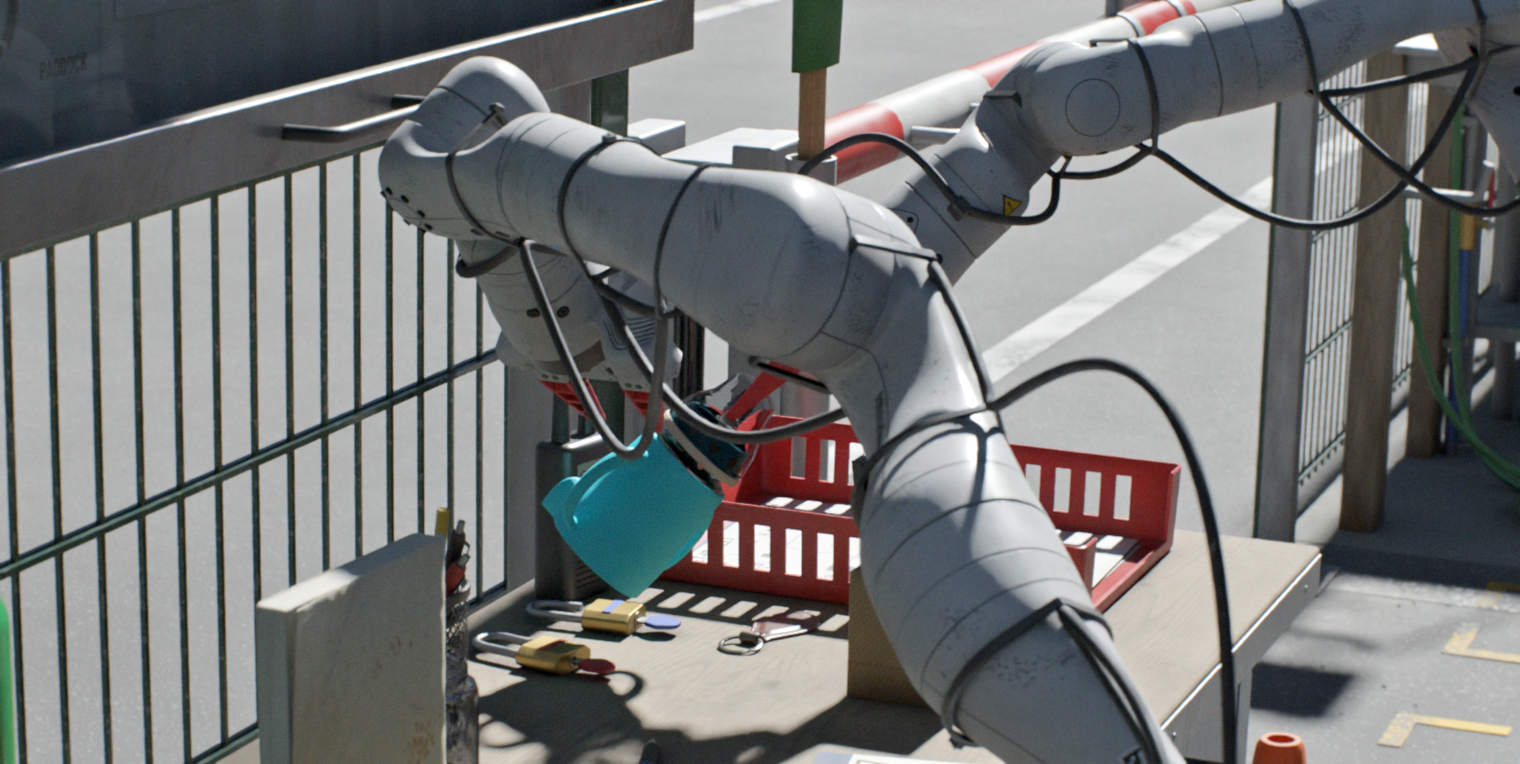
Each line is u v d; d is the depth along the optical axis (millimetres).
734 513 2381
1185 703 2191
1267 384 5146
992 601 1507
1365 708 4610
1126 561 2477
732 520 2383
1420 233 5892
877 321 1667
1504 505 5667
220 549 2333
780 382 2165
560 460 2326
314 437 2431
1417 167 2227
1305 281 5100
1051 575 1521
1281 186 5073
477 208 1860
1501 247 6701
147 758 2271
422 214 1896
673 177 1710
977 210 2169
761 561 2446
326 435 2448
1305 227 2221
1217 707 2275
